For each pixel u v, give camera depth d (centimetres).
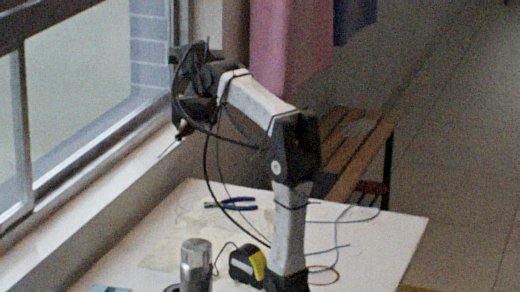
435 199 458.4
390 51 540.5
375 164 493.8
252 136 345.0
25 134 226.8
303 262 207.6
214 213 268.3
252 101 201.6
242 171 340.6
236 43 317.0
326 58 351.4
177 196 277.5
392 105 566.3
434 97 586.0
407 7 567.5
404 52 577.9
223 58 226.7
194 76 210.7
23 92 223.3
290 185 197.0
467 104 576.5
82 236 238.2
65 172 252.0
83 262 240.5
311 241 255.0
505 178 481.7
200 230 259.1
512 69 639.5
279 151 195.3
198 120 224.5
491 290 384.1
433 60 652.1
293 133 194.9
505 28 729.2
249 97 202.0
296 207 200.6
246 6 320.5
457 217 441.8
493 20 748.6
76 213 242.6
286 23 306.3
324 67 352.1
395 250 251.5
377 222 265.6
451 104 575.8
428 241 420.5
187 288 209.4
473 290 383.9
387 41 529.5
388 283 236.4
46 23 226.1
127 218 260.4
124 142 274.4
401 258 247.7
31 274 218.0
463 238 423.5
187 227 260.5
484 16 758.5
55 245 227.4
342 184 364.3
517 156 507.2
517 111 568.0
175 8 300.3
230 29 310.2
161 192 278.7
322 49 348.6
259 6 306.9
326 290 232.9
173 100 201.7
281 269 205.2
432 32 658.7
